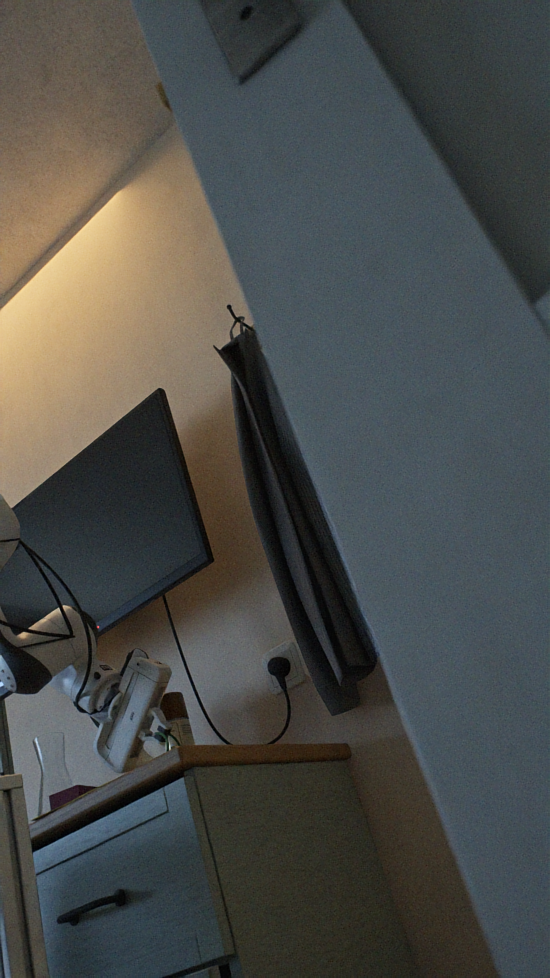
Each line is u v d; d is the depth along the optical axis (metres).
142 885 1.065
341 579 1.329
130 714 1.377
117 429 1.764
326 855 1.202
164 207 2.102
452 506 0.284
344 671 1.341
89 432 2.068
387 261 0.328
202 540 1.531
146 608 1.790
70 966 1.108
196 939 0.990
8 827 0.884
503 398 0.283
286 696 1.478
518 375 0.282
